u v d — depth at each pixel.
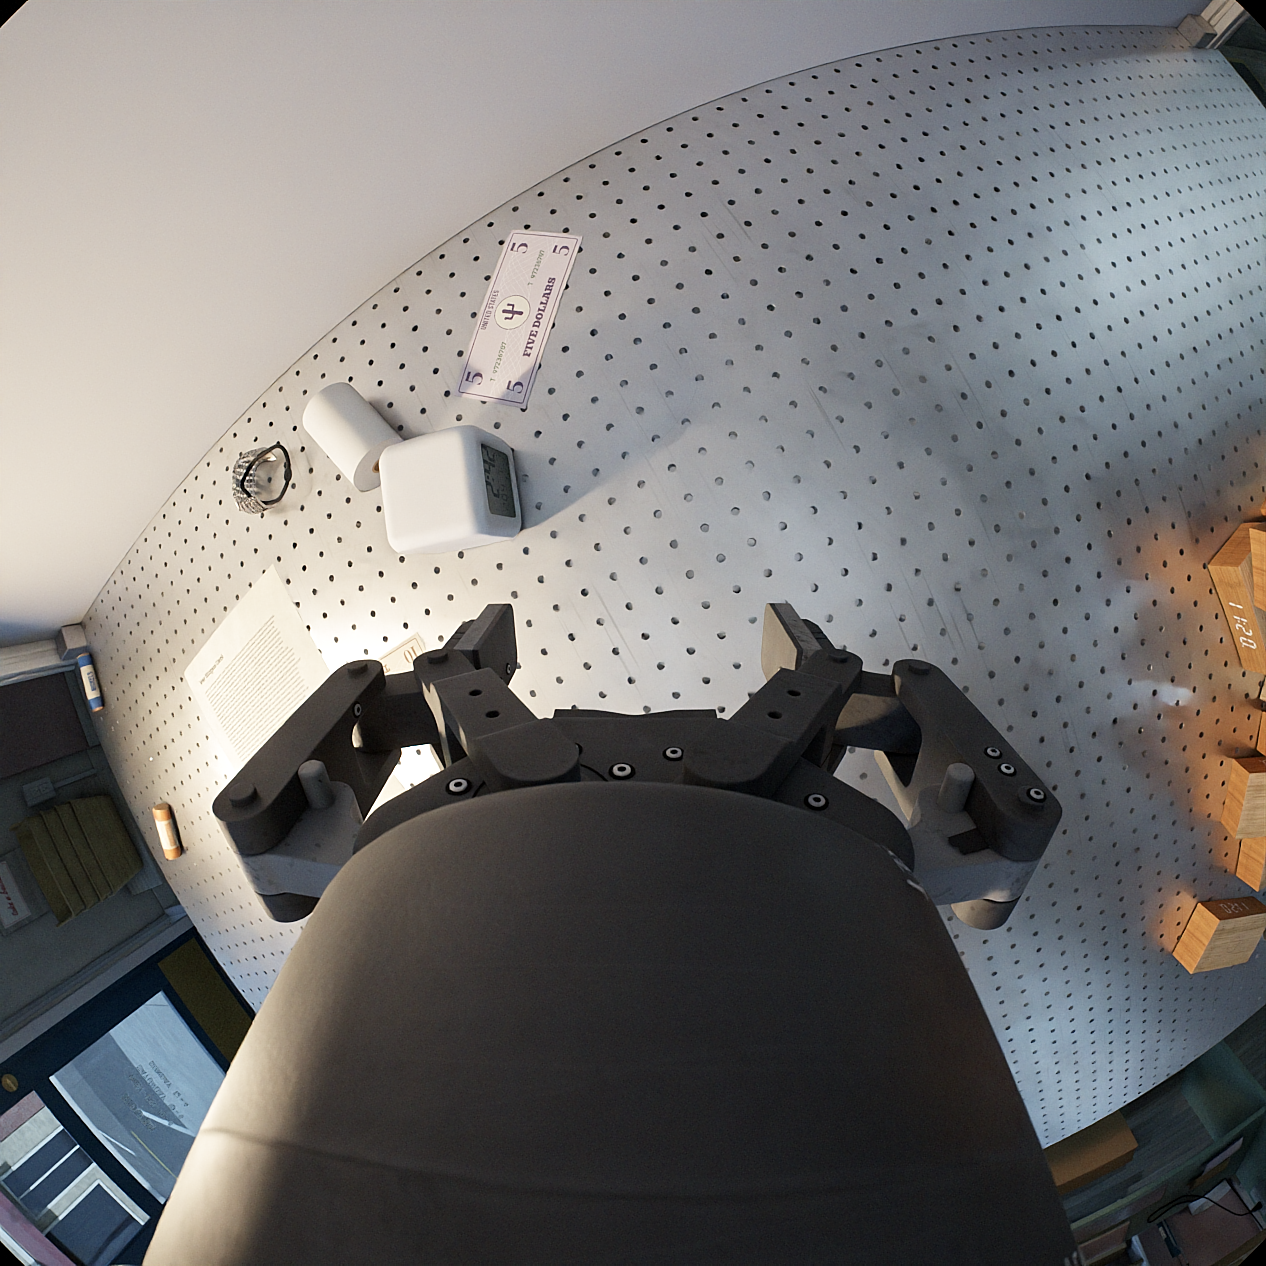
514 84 0.255
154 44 0.098
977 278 0.326
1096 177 0.280
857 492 0.370
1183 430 0.306
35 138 0.092
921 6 0.236
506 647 0.157
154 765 0.541
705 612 0.401
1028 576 0.355
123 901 1.349
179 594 0.491
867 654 0.385
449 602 0.433
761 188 0.345
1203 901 0.348
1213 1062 0.851
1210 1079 0.848
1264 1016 0.934
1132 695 0.348
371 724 0.117
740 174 0.345
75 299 0.202
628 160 0.357
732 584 0.395
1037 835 0.065
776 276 0.356
